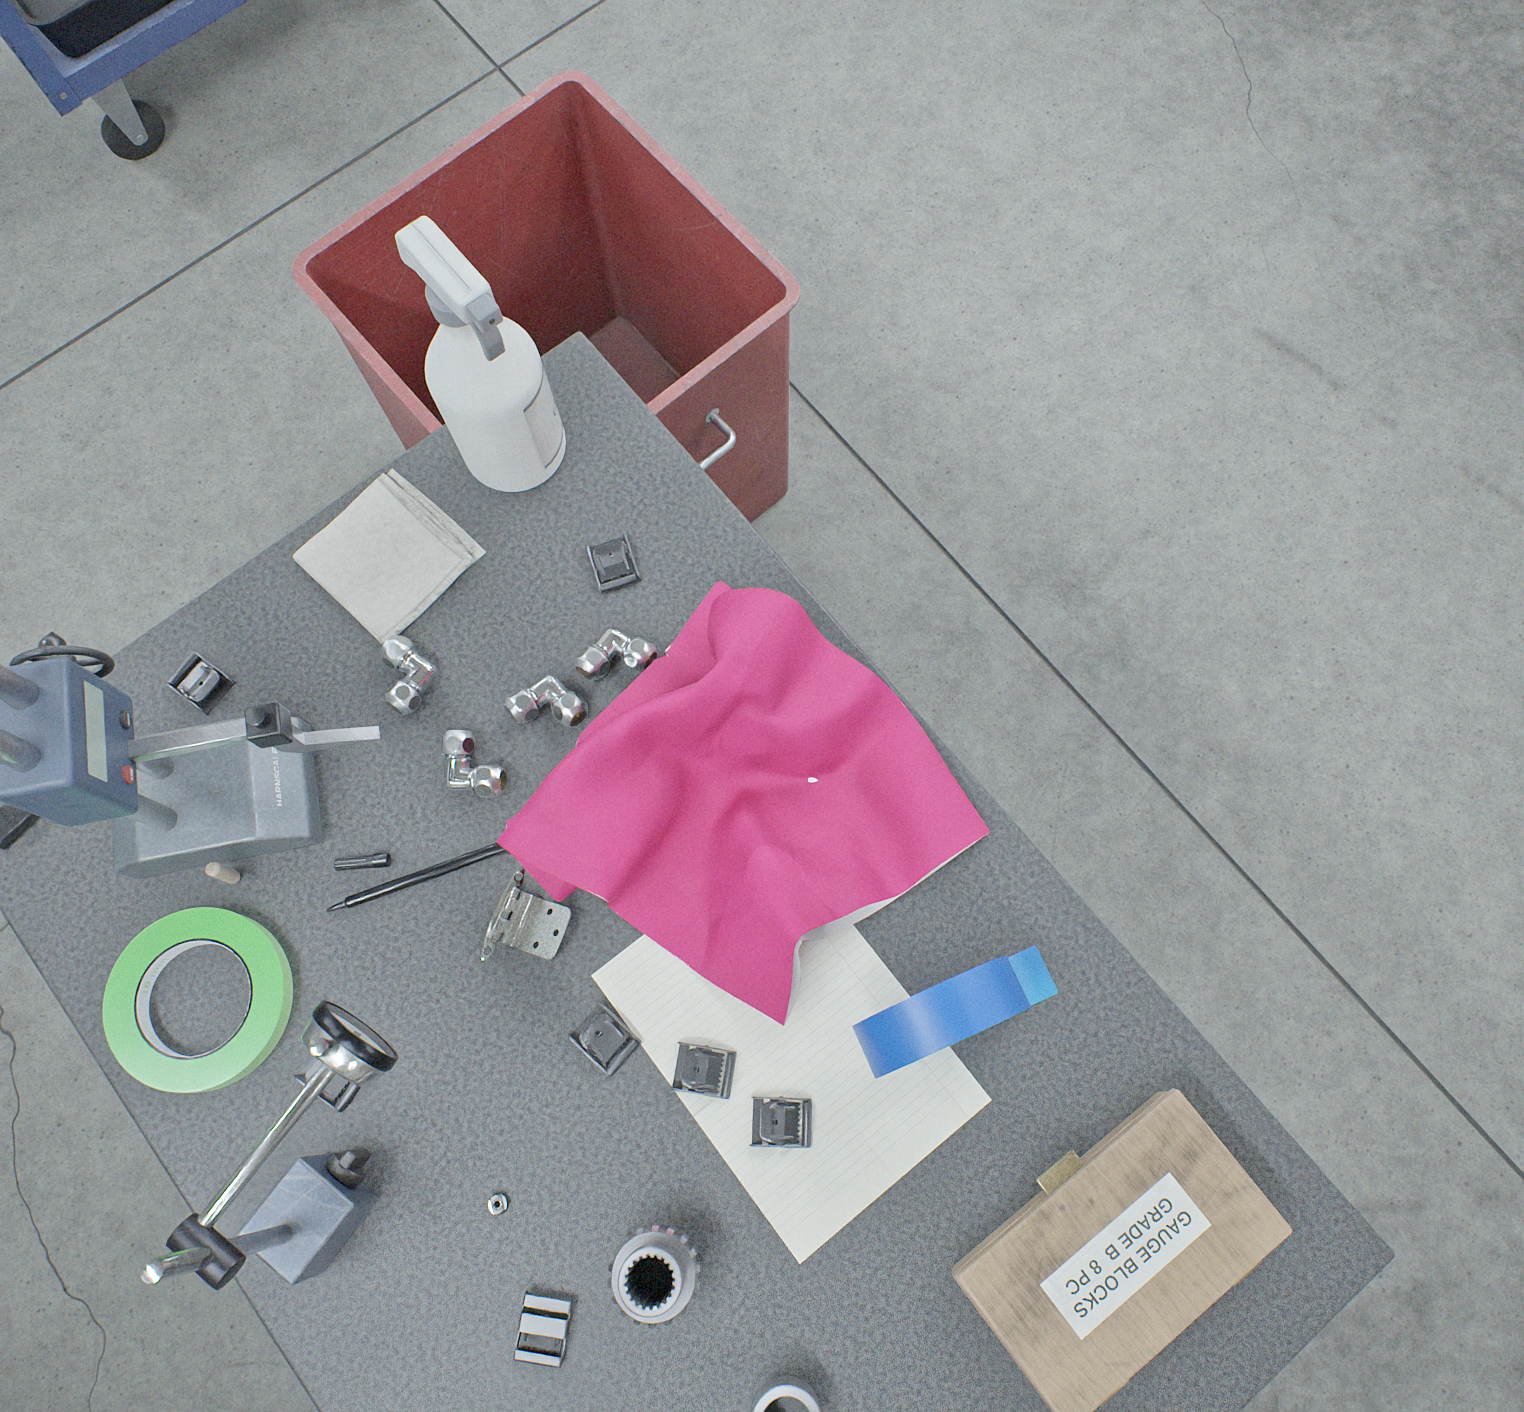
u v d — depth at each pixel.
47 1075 1.771
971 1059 0.903
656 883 0.938
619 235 1.866
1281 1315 0.855
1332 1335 1.667
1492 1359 1.658
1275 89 2.234
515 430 0.943
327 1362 0.850
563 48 2.268
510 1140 0.889
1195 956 1.808
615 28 2.280
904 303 2.115
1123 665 1.932
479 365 0.885
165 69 2.260
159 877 0.944
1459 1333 1.667
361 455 2.041
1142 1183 0.840
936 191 2.177
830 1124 0.890
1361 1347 1.663
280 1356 1.668
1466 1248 1.696
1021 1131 0.889
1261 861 1.846
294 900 0.938
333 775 0.965
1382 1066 1.763
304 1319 0.858
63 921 0.935
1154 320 2.103
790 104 2.231
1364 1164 1.727
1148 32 2.271
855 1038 0.907
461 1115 0.894
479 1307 0.859
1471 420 2.047
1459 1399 1.645
